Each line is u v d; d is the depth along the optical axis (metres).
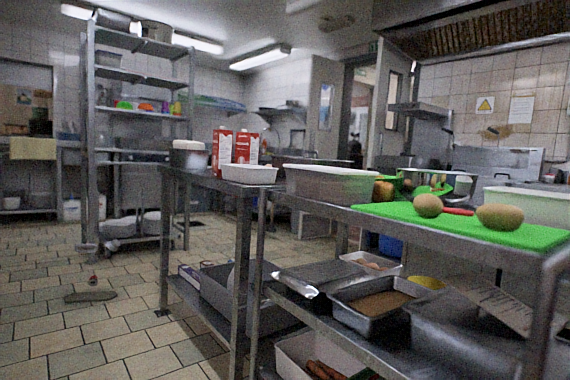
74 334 1.657
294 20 3.098
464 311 0.797
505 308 0.769
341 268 1.137
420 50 2.917
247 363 1.529
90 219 2.565
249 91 5.457
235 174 1.199
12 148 3.340
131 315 1.874
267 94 5.049
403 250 2.496
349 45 3.690
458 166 2.647
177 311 1.955
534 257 0.504
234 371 1.213
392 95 5.153
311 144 3.622
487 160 2.271
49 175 4.129
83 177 2.880
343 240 1.491
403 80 3.053
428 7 2.156
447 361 0.726
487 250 0.555
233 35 3.640
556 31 2.199
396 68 2.965
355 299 0.980
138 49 2.857
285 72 4.686
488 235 0.591
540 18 2.213
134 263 2.663
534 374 0.486
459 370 0.706
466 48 2.640
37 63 3.935
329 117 3.772
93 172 2.535
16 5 3.232
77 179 4.319
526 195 0.780
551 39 2.219
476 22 2.492
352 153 5.990
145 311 1.929
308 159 1.325
